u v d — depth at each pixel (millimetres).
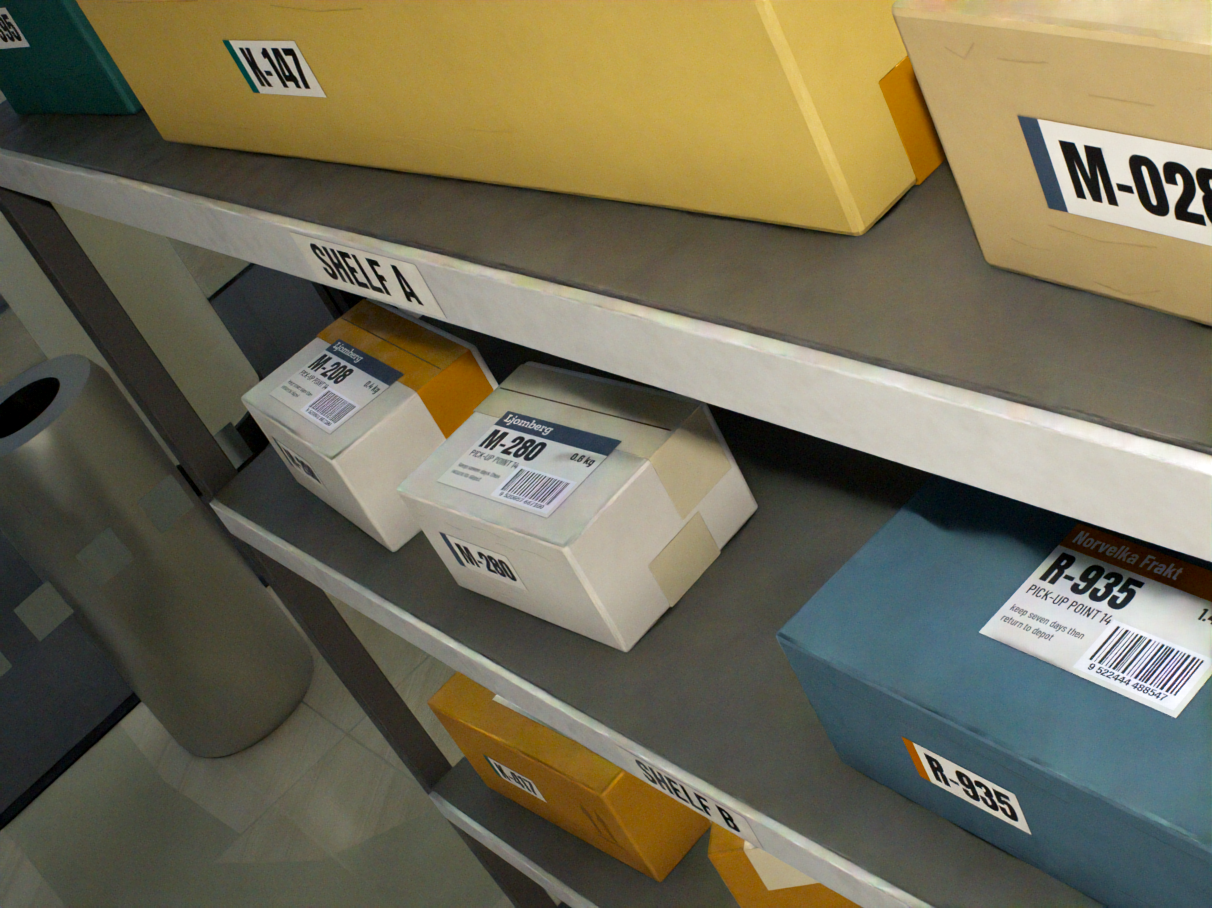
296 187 779
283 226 756
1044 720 695
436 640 1095
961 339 472
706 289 551
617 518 971
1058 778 672
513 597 1061
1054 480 446
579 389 1067
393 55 665
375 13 651
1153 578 728
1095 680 698
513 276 620
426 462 1079
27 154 1043
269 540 1274
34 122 1088
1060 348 450
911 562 804
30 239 1216
